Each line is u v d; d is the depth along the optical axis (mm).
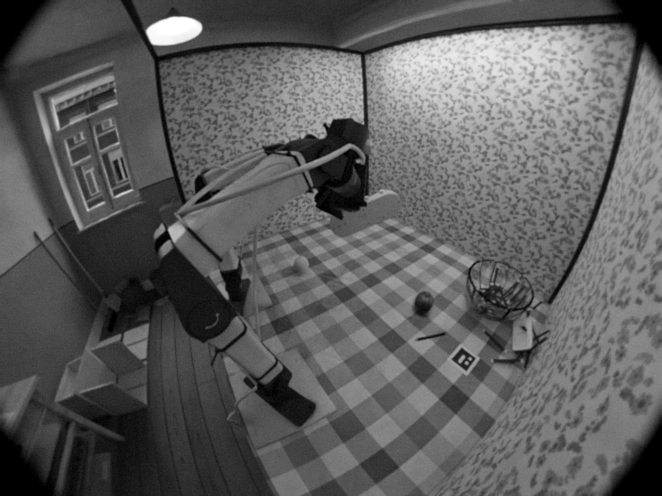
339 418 400
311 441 352
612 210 224
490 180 693
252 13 1228
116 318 1580
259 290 787
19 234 571
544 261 567
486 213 758
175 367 1235
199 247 193
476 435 296
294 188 264
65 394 564
